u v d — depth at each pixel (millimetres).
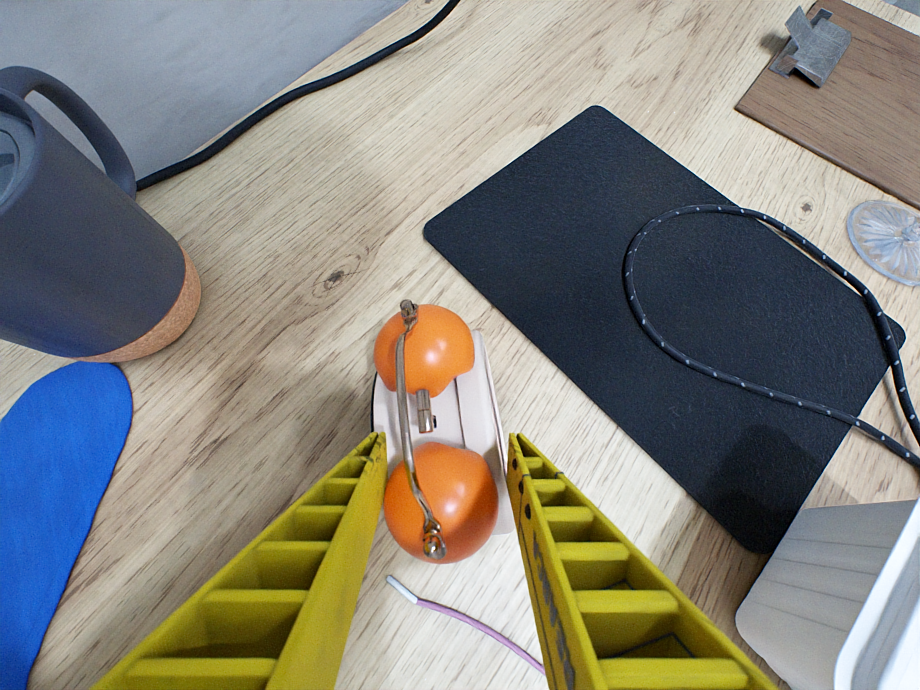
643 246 250
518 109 296
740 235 259
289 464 194
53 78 160
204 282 227
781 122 303
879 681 107
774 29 354
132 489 186
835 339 234
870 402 226
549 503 89
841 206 280
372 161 268
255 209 248
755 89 316
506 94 301
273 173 259
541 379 219
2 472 182
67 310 148
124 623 167
